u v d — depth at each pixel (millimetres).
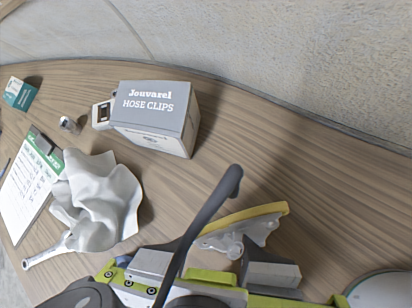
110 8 153
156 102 161
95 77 344
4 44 501
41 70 531
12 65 745
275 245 77
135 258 131
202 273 72
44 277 419
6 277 2304
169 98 147
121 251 270
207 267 152
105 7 156
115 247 280
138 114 182
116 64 296
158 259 116
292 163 63
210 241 126
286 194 70
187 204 190
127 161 279
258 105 93
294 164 60
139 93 179
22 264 485
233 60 89
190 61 156
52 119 462
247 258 64
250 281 52
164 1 90
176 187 206
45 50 436
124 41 219
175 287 78
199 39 106
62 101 433
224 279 57
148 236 235
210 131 161
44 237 439
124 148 285
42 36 346
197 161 180
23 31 351
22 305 1930
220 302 52
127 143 280
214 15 62
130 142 275
